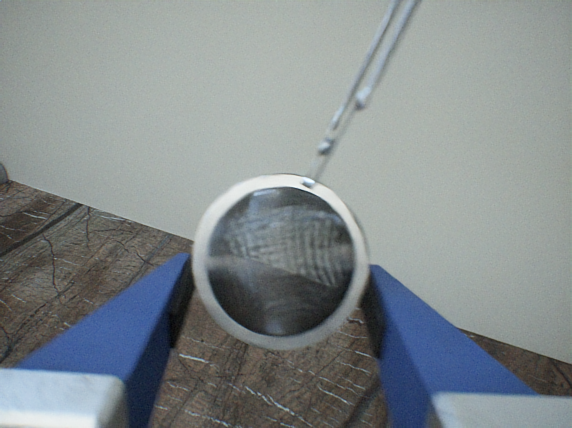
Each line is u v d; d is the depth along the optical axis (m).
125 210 0.577
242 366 0.425
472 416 0.077
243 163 0.458
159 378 0.114
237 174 0.469
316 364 0.427
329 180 0.427
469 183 0.373
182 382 0.411
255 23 0.372
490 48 0.313
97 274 0.511
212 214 0.136
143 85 0.455
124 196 0.563
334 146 0.132
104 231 0.567
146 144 0.498
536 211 0.362
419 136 0.368
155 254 0.537
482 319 0.443
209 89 0.426
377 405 0.397
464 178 0.372
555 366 0.427
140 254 0.536
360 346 0.443
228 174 0.474
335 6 0.339
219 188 0.490
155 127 0.479
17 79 0.526
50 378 0.079
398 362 0.109
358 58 0.354
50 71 0.497
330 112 0.389
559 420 0.077
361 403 0.398
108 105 0.490
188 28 0.400
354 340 0.448
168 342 0.123
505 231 0.382
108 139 0.519
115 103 0.484
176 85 0.439
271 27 0.369
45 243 0.548
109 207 0.588
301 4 0.349
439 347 0.104
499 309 0.428
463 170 0.369
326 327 0.137
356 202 0.428
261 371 0.421
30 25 0.473
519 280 0.402
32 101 0.537
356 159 0.403
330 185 0.430
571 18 0.284
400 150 0.382
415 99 0.353
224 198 0.136
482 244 0.398
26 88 0.529
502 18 0.300
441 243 0.415
